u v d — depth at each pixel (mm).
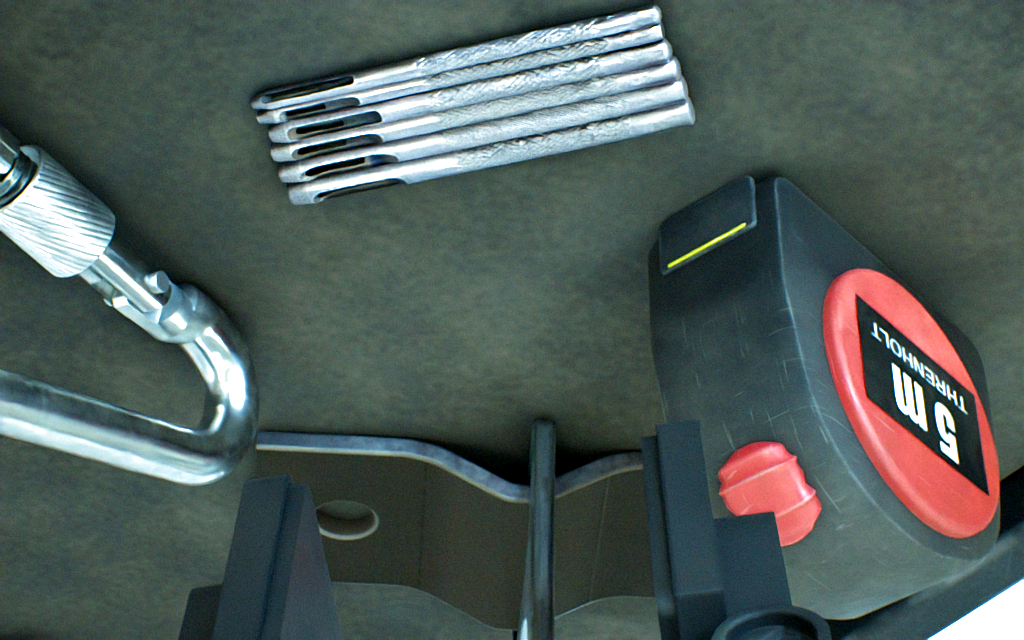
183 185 450
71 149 444
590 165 444
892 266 464
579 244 461
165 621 567
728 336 427
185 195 453
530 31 418
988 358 485
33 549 545
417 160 438
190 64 426
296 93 429
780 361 418
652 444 275
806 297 426
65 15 418
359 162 441
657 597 247
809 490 414
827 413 413
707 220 445
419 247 463
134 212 457
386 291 473
